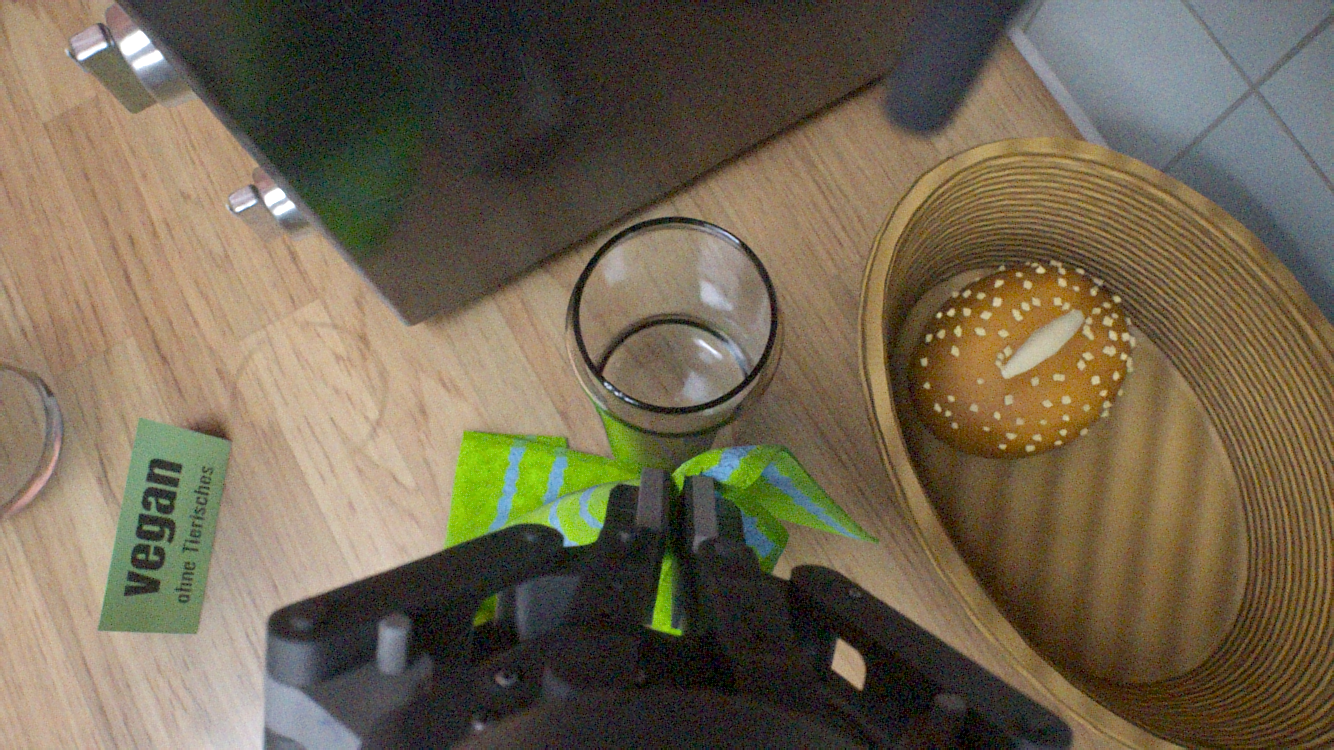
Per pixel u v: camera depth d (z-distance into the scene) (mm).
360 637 142
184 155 460
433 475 423
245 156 460
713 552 185
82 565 412
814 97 433
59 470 422
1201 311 405
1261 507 407
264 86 238
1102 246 415
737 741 89
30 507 417
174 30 207
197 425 428
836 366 438
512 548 173
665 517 199
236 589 410
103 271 445
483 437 422
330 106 259
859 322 363
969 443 398
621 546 181
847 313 444
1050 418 380
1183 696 381
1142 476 422
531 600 176
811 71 407
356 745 130
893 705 160
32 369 433
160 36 206
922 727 153
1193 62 385
